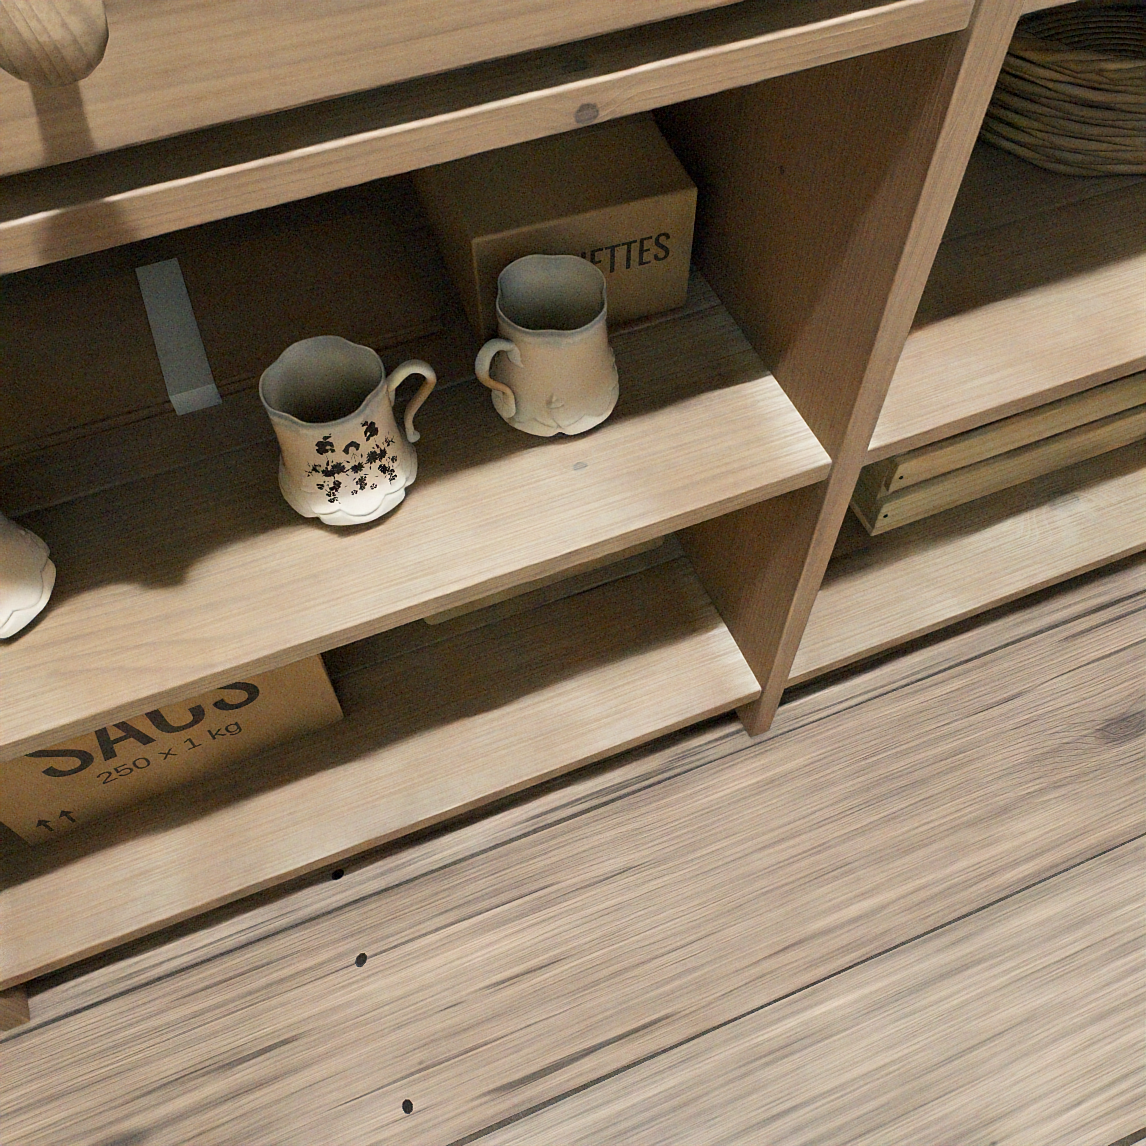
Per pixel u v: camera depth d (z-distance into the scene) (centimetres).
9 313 72.8
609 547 65.0
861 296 57.9
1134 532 103.0
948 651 107.4
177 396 68.5
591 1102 85.1
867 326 58.3
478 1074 86.3
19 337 71.5
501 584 63.6
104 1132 84.3
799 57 41.5
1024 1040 87.3
